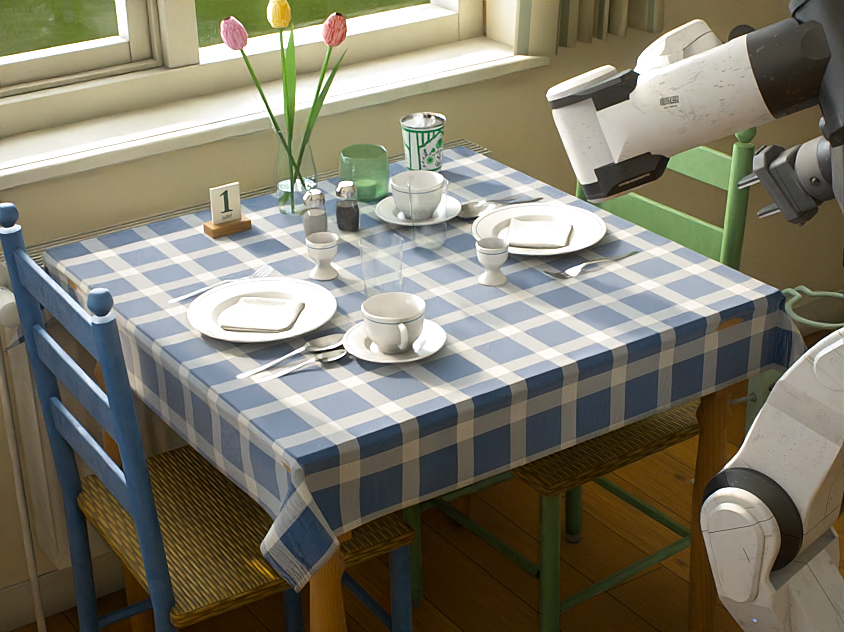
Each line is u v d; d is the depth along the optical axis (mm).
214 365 2132
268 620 2874
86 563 2474
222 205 2541
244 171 2813
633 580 2954
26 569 2849
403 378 2084
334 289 2347
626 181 1641
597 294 2305
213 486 2429
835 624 2086
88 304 1935
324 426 1974
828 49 1524
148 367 2249
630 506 3183
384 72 2983
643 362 2180
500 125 3101
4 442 2735
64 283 2466
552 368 2093
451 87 3003
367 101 2871
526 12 2947
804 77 1538
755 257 3654
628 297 2291
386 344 2121
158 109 2817
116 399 1991
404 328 2085
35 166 2566
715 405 2369
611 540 3075
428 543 3083
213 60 2883
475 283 2352
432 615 2873
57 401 2325
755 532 2005
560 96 1662
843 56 1515
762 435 2008
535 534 3101
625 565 2998
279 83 2938
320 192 2496
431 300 2303
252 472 2027
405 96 2914
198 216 2620
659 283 2332
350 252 2471
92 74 2789
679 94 1583
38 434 2623
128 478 2050
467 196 2672
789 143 3584
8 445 2741
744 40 1572
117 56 2826
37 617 2800
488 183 2723
